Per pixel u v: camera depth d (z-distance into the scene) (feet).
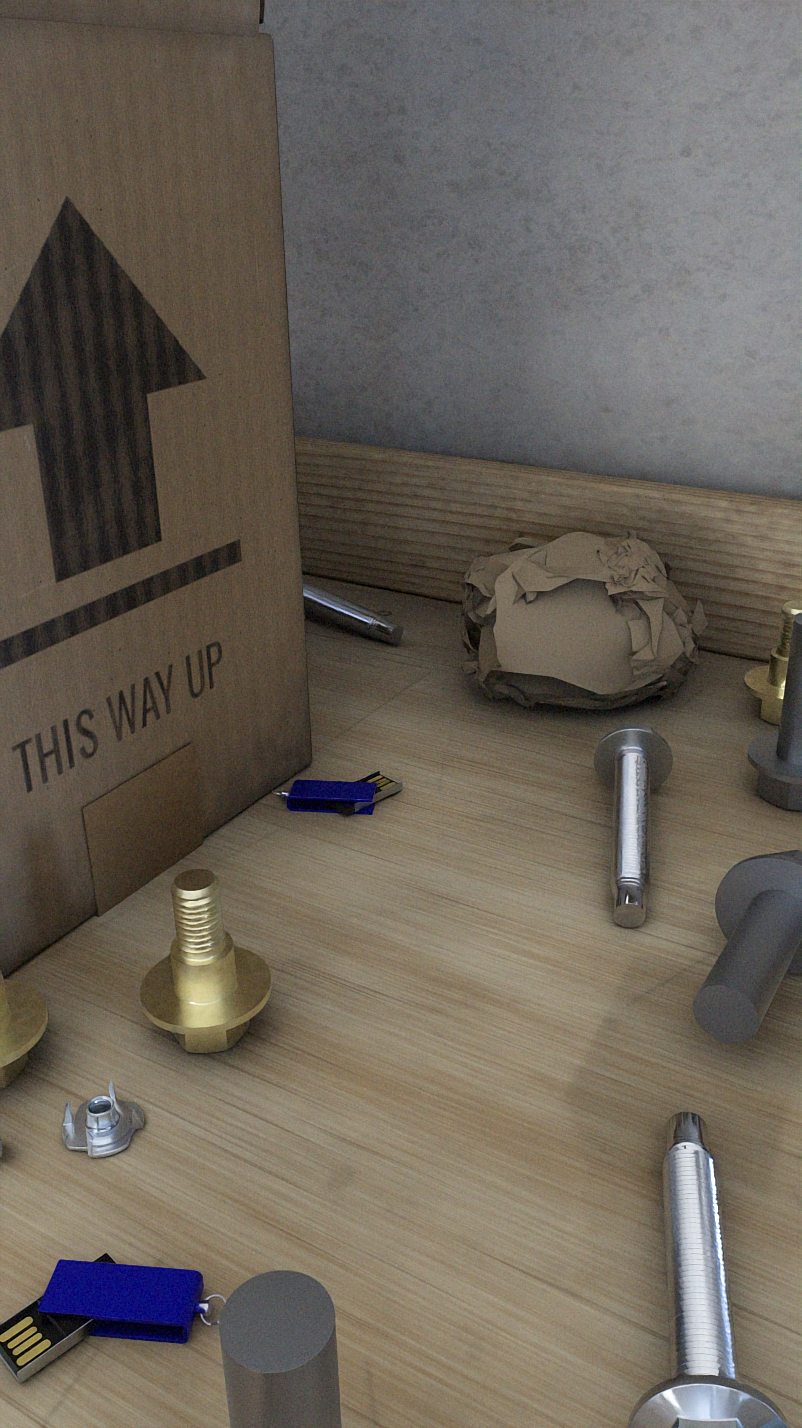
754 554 1.687
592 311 1.804
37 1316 0.787
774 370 1.701
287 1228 0.860
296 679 1.414
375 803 1.398
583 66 1.680
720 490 1.728
